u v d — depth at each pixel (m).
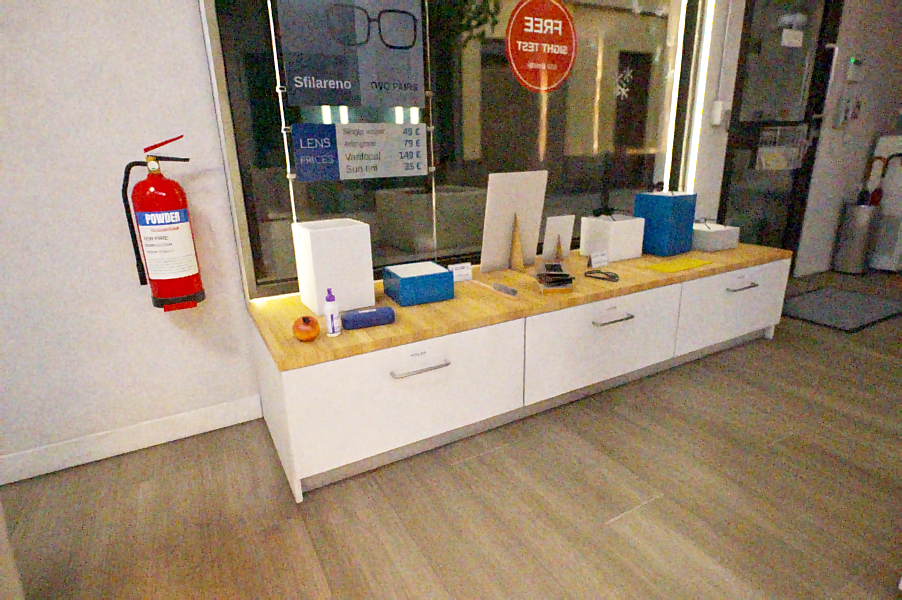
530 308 1.663
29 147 1.397
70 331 1.551
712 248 2.414
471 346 1.581
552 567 1.200
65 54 1.385
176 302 1.521
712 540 1.268
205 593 1.153
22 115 1.373
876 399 1.927
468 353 1.582
